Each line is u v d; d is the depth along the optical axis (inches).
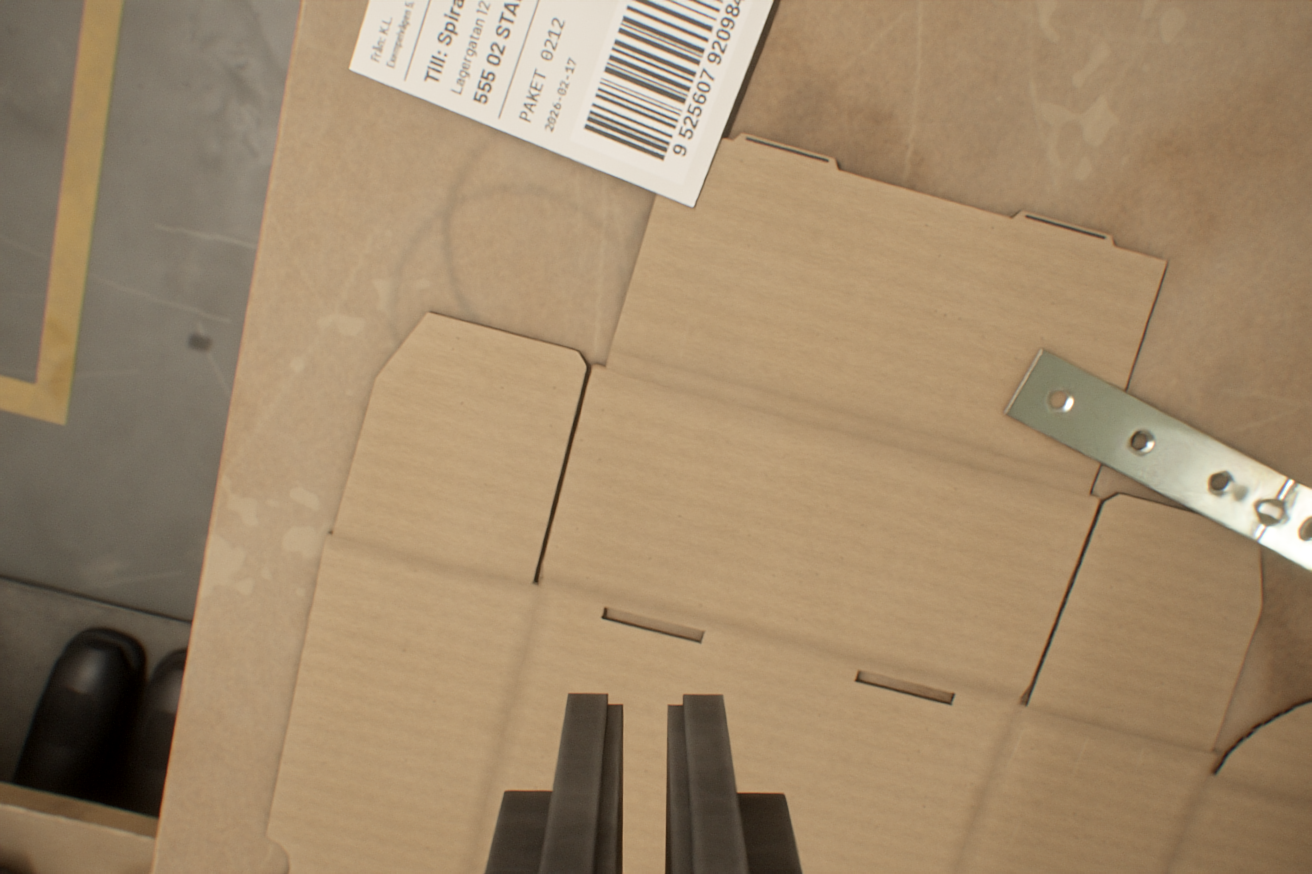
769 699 14.74
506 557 14.25
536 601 14.42
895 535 14.17
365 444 13.88
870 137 13.08
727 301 13.44
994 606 14.41
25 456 50.68
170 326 49.20
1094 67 12.88
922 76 12.91
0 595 52.19
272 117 47.00
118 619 52.48
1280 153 13.12
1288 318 13.60
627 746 14.92
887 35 12.80
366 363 13.75
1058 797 15.10
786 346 13.57
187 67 46.50
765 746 14.91
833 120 13.03
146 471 50.85
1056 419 13.71
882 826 15.21
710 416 13.79
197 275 48.64
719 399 13.75
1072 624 14.47
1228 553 14.23
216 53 46.36
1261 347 13.69
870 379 13.67
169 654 52.59
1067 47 12.83
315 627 14.49
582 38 12.71
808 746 14.91
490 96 12.89
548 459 13.93
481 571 14.31
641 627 14.55
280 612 14.57
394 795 15.10
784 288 13.40
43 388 49.87
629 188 13.22
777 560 14.26
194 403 50.06
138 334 49.29
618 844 4.57
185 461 50.73
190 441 50.49
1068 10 12.73
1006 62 12.87
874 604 14.41
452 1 12.66
